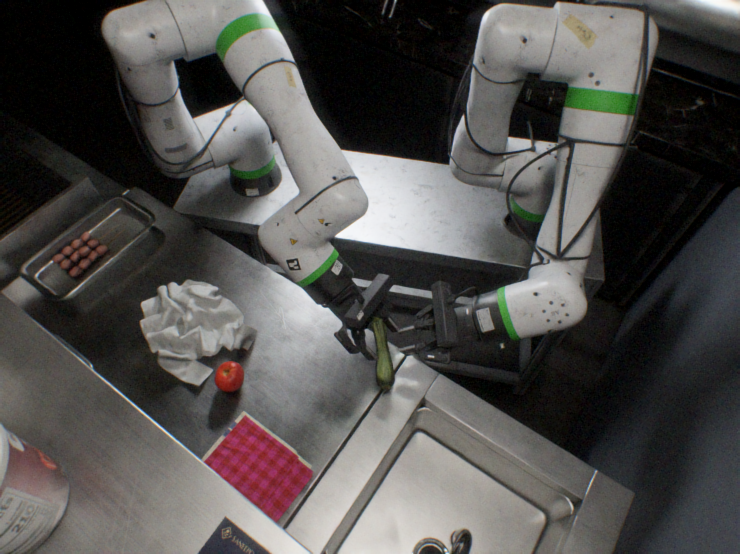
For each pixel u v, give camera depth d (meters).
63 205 1.272
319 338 1.136
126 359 1.110
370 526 1.097
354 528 1.095
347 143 2.475
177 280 1.229
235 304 1.189
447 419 1.061
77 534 0.422
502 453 1.013
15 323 0.538
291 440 1.007
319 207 0.859
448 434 1.125
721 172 1.467
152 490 0.441
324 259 0.936
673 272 1.707
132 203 1.320
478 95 0.959
